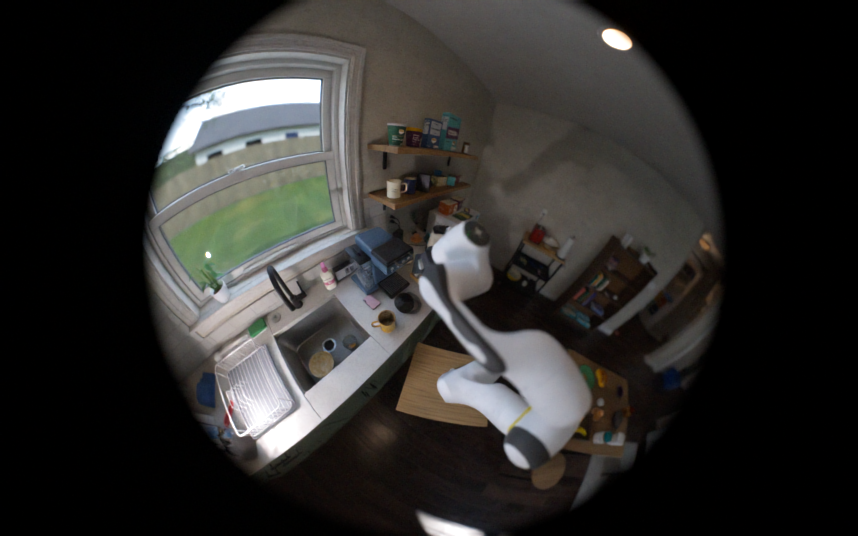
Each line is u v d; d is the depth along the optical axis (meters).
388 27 0.287
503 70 0.709
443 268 0.310
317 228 0.744
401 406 0.547
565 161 1.357
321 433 0.409
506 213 2.124
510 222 2.148
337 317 0.860
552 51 0.315
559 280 2.028
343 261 0.916
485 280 0.332
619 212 1.164
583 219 1.505
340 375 0.478
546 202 1.722
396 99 0.621
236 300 0.368
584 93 0.520
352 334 0.805
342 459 0.488
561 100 0.788
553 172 1.505
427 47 0.488
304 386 0.423
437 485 0.443
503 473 0.502
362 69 0.385
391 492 0.346
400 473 0.504
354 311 0.724
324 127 0.517
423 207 1.416
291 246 0.627
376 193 0.842
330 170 0.644
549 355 0.179
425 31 0.394
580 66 0.308
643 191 0.856
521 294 2.228
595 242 1.500
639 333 1.640
